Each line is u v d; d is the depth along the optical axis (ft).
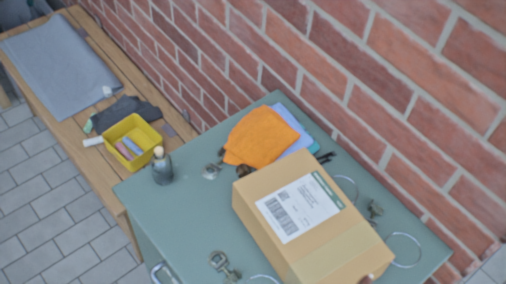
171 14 4.599
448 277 3.276
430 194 2.984
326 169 3.353
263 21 3.447
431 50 2.417
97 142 5.418
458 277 3.191
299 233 2.743
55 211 6.572
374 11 2.579
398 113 2.841
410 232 3.129
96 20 6.473
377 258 2.695
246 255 2.960
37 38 6.258
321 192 2.903
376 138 3.114
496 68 2.175
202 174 3.253
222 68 4.321
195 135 5.618
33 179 6.818
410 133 2.839
